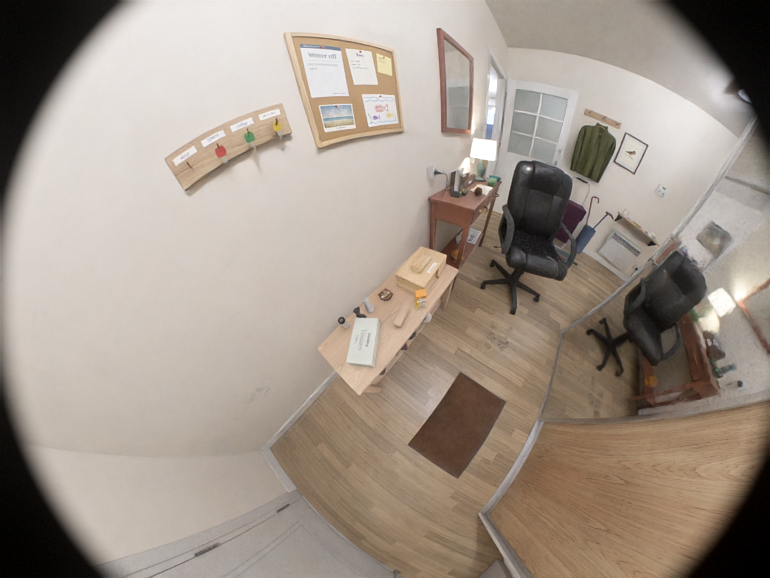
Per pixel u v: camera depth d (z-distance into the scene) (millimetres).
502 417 775
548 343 983
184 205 146
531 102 703
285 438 805
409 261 890
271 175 281
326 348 747
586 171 829
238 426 477
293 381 729
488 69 439
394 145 504
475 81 489
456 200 815
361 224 625
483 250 1680
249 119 147
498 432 724
